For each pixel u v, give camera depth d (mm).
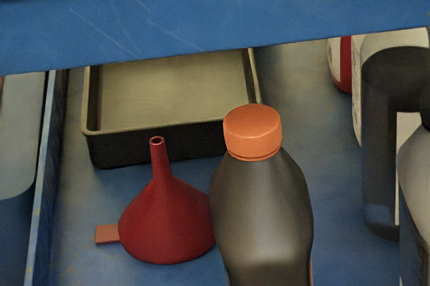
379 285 888
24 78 1137
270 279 700
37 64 560
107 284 921
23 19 542
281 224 704
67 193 1029
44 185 970
